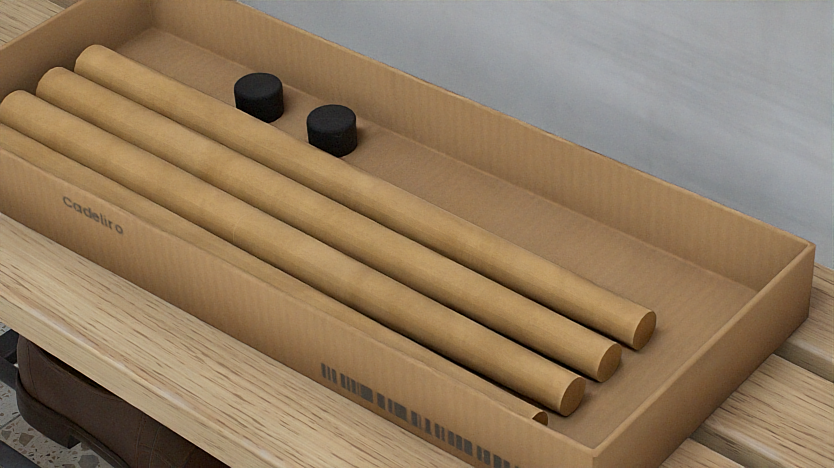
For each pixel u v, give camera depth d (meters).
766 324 1.036
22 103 1.214
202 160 1.167
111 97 1.215
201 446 1.053
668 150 1.212
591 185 1.135
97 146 1.178
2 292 1.125
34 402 1.455
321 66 1.239
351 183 1.144
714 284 1.099
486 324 1.068
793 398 1.031
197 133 1.186
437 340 1.048
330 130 1.195
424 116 1.199
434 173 1.191
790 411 1.023
